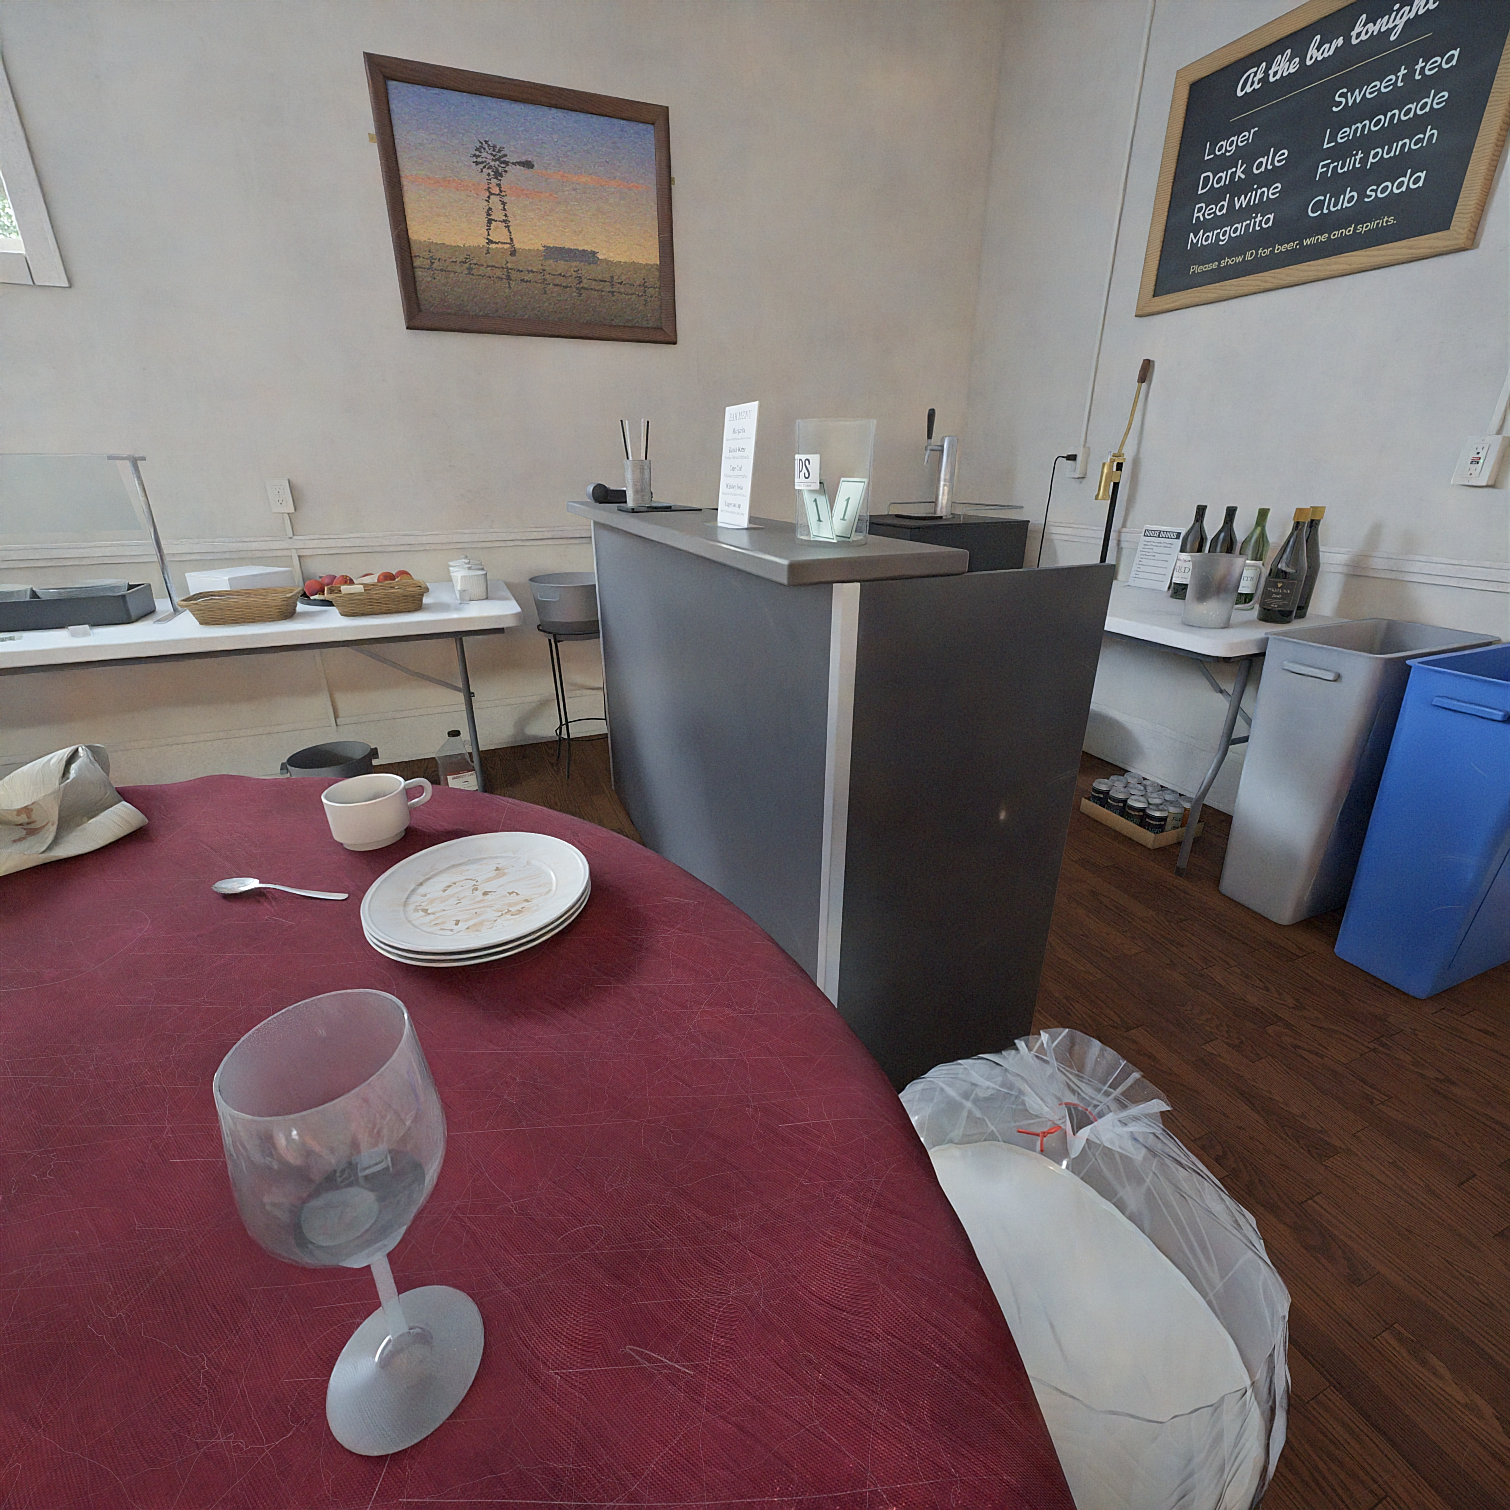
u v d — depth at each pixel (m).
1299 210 2.086
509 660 3.069
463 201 2.474
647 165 2.644
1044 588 0.944
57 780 0.870
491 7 2.342
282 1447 0.319
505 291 2.608
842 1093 0.488
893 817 0.979
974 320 3.358
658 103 2.603
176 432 2.399
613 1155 0.454
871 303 3.145
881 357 3.246
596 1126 0.473
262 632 1.989
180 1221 0.415
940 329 3.308
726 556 0.962
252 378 2.427
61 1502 0.303
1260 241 2.192
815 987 0.596
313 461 2.570
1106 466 2.655
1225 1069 1.475
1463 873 1.538
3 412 2.226
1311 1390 0.965
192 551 2.508
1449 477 1.873
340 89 2.270
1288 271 2.124
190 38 2.111
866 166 2.947
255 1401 0.335
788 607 0.972
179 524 2.485
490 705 3.094
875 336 3.202
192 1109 0.487
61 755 0.892
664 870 0.758
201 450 2.440
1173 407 2.532
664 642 1.577
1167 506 2.606
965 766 0.998
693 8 2.547
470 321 2.585
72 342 2.232
